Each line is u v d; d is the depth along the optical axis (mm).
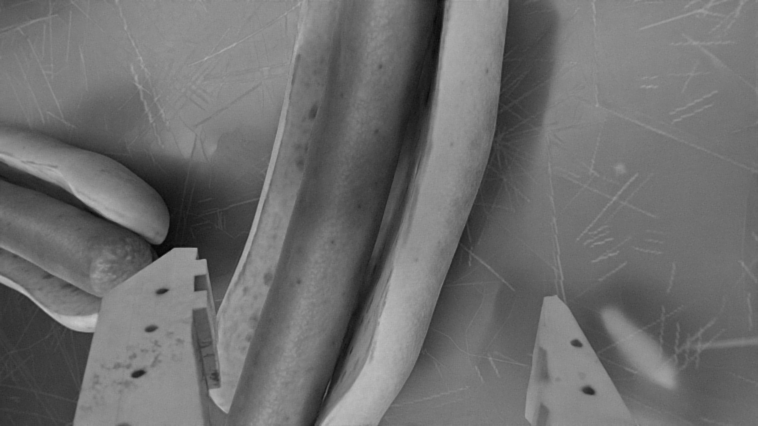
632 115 138
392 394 137
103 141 217
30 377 238
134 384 88
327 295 136
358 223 136
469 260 157
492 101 132
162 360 93
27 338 239
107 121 216
